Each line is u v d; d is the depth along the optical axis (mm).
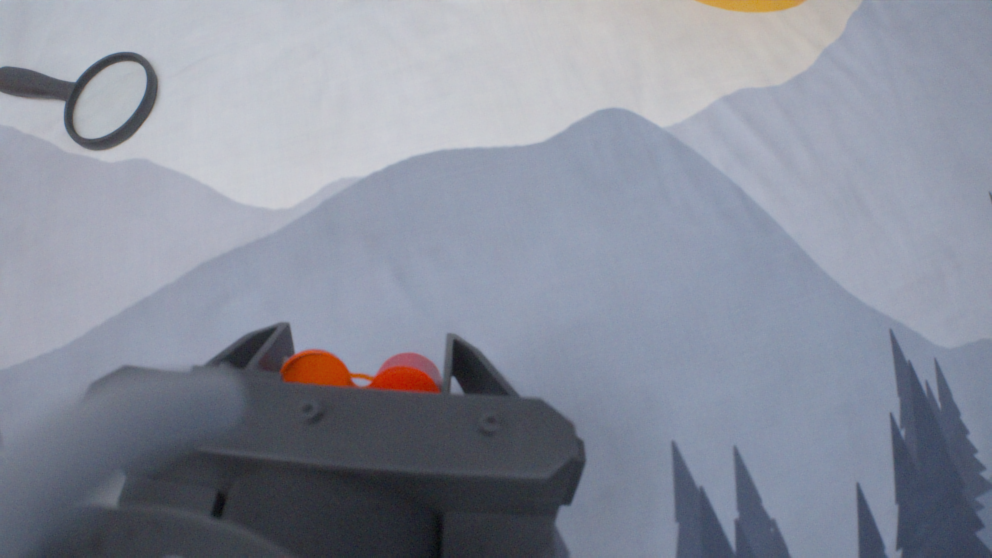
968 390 351
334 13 419
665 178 387
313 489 124
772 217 382
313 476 127
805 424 346
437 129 393
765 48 420
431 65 407
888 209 387
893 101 413
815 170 392
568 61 410
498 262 370
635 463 339
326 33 414
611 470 338
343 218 375
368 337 356
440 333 357
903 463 338
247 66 406
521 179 385
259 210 376
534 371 352
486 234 374
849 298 368
